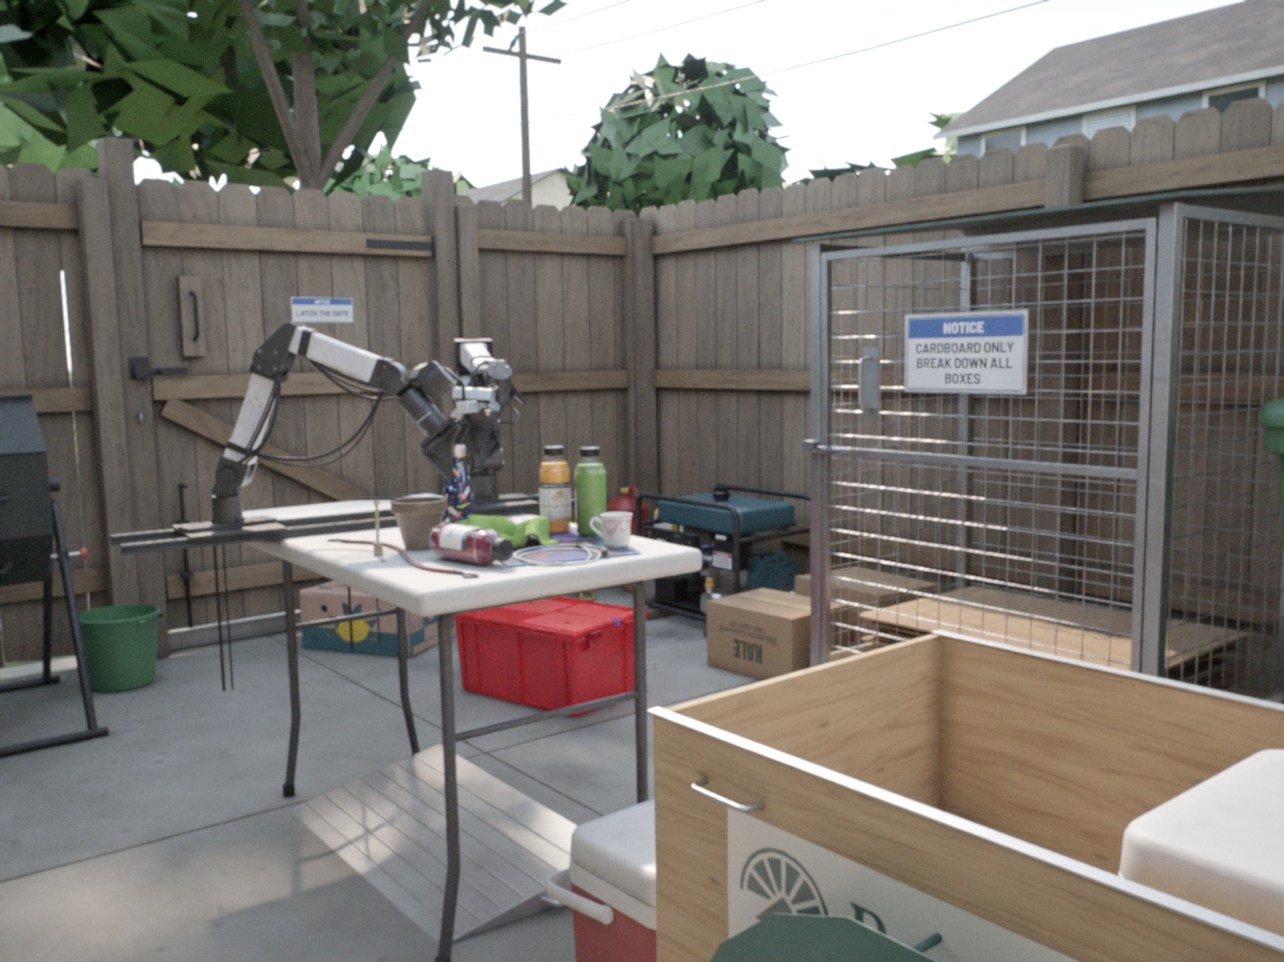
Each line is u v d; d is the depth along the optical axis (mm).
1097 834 1649
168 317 4226
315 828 2701
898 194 4343
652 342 5557
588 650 3479
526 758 3146
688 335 5403
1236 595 3424
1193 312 3490
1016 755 1745
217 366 4352
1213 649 3078
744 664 3894
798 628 3735
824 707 1669
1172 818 1127
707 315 5278
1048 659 1682
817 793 1244
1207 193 2602
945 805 1860
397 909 2303
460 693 3759
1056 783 1694
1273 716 1440
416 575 2000
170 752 3245
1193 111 3435
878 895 1187
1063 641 3171
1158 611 2696
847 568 4441
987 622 3403
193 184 4240
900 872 1161
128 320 4091
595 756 3152
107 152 4000
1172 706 1543
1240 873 1018
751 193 4974
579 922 1865
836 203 4595
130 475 4141
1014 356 2941
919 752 1827
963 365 3068
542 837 2488
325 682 3913
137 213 4079
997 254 3836
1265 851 1050
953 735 1835
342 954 2134
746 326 5076
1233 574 3465
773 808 1301
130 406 4121
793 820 1277
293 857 2551
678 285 5428
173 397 4226
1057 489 3774
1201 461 3512
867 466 4587
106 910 2321
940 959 1130
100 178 4073
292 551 2350
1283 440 2504
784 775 1282
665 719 1441
